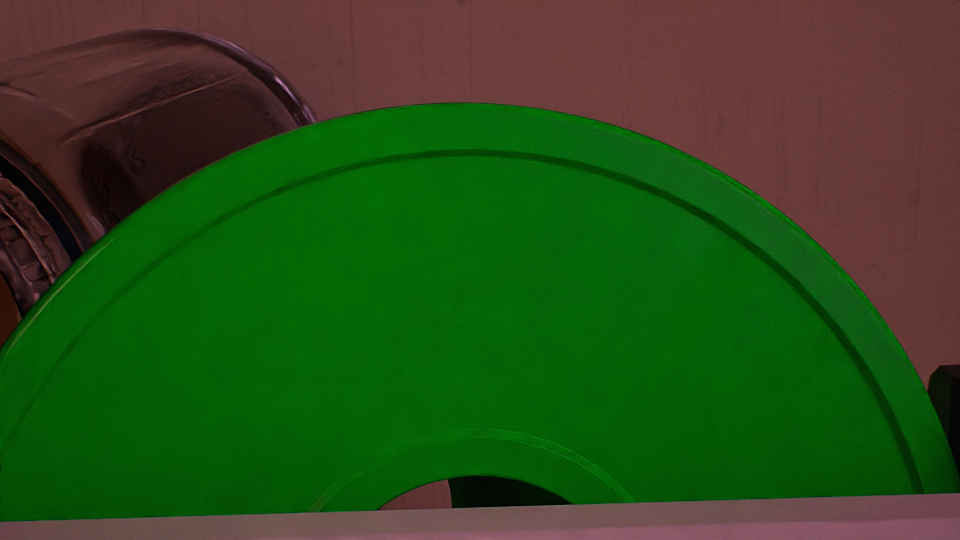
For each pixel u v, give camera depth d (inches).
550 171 4.14
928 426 4.31
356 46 13.93
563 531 2.66
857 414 4.29
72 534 2.73
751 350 4.24
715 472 4.22
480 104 4.09
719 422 4.23
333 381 4.03
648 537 2.63
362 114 4.03
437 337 4.08
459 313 4.09
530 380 4.13
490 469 4.10
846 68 12.80
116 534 2.72
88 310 3.87
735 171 13.26
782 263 4.23
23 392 3.84
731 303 4.23
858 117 12.87
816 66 12.86
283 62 14.16
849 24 12.70
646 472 4.19
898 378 4.29
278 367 4.00
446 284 4.09
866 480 4.29
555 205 4.14
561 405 4.15
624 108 13.39
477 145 4.08
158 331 3.93
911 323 13.17
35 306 3.87
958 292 13.00
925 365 13.23
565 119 4.13
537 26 13.42
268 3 14.06
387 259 4.05
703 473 4.22
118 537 2.70
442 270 4.08
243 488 3.98
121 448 3.91
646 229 4.19
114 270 3.89
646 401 4.19
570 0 13.29
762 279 4.25
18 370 3.84
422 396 4.08
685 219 4.21
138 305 3.92
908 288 13.11
